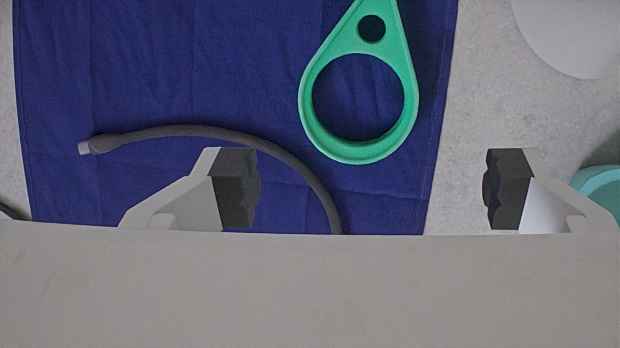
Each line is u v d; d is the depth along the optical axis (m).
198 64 0.248
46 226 0.095
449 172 0.254
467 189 0.257
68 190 0.289
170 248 0.086
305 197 0.269
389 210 0.266
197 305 0.075
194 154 0.267
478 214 0.261
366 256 0.082
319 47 0.238
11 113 0.275
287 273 0.080
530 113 0.236
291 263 0.082
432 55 0.232
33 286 0.078
